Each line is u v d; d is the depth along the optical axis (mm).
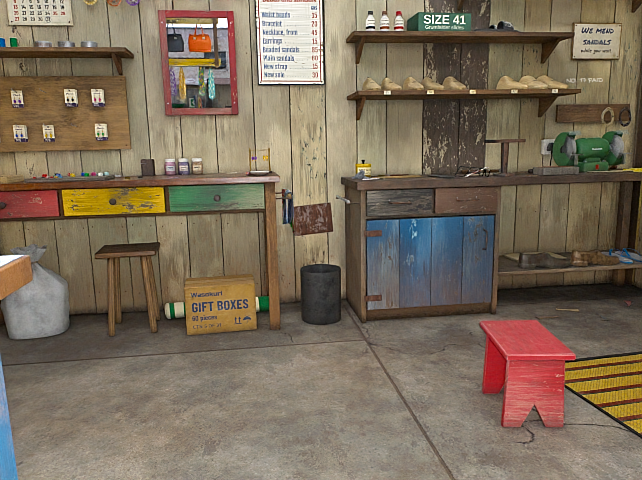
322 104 2864
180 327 2661
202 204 2430
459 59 2920
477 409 1775
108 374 2120
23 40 2611
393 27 2840
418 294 2655
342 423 1706
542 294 3097
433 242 2616
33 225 2773
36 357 2312
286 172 2903
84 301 2879
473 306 2761
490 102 2989
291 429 1676
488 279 2693
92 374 2124
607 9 2985
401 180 2537
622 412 1727
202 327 2548
